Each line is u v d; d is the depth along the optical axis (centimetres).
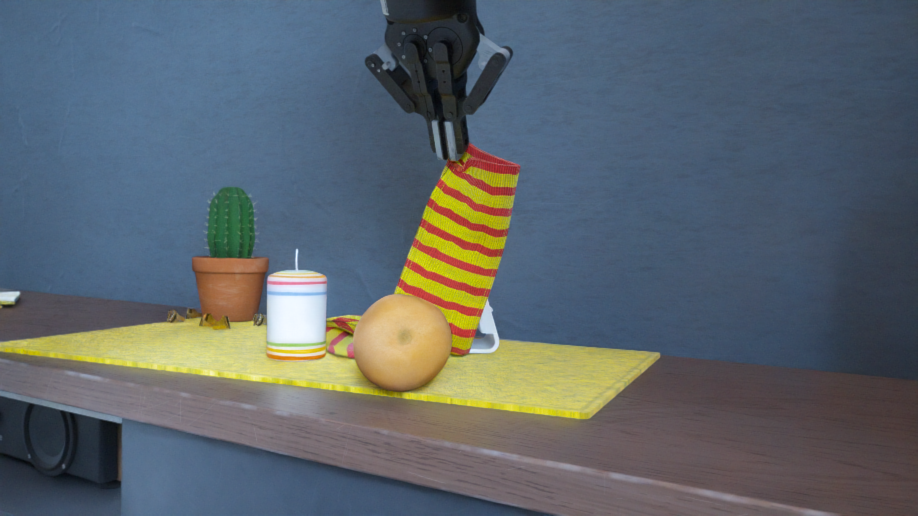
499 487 40.5
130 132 137.7
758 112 82.8
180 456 55.8
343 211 112.7
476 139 100.9
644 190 89.4
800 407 53.2
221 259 89.0
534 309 96.9
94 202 143.4
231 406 50.8
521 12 97.2
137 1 136.1
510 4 98.0
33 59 152.9
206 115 127.4
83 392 59.2
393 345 50.5
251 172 122.2
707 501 34.9
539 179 96.3
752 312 83.4
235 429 50.7
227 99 124.8
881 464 39.8
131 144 137.6
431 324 51.4
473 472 41.3
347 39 111.8
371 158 109.9
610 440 43.3
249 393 53.6
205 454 54.4
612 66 91.2
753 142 83.1
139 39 136.0
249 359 65.3
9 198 158.1
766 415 50.5
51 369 61.5
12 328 84.5
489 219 67.0
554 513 38.9
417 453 43.2
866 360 77.8
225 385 56.2
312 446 47.2
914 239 75.5
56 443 79.3
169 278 132.8
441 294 67.7
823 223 79.7
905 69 75.7
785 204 81.6
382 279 109.2
